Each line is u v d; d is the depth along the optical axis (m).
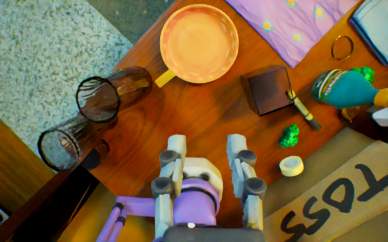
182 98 0.461
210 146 0.493
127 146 0.521
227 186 0.528
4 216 1.657
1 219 1.640
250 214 0.096
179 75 0.416
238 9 0.373
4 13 1.129
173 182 0.123
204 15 0.384
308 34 0.371
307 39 0.375
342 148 0.397
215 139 0.486
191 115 0.472
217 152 0.497
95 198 0.818
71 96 1.284
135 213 0.482
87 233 0.677
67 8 1.086
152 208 0.470
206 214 0.375
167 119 0.482
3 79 1.305
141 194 0.570
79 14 1.100
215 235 0.056
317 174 0.407
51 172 1.529
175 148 0.146
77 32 1.137
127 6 1.049
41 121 1.382
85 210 0.740
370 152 0.324
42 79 1.268
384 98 0.240
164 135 0.498
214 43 0.401
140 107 0.480
